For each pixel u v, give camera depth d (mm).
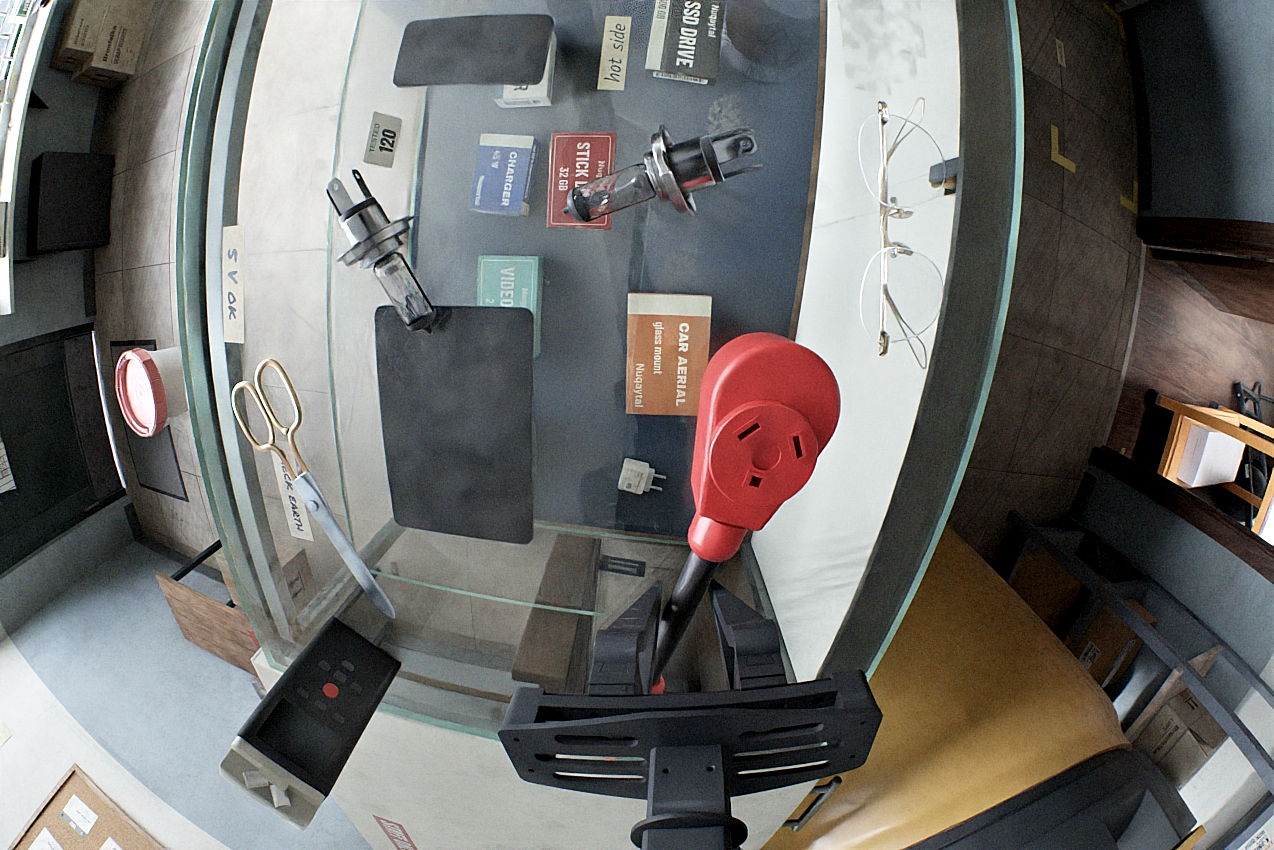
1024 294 1035
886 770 487
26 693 500
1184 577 659
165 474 1434
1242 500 943
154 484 1463
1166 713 448
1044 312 1043
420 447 433
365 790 416
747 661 170
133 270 1143
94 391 1284
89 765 498
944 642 633
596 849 417
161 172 1017
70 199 808
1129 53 636
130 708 780
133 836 412
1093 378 1087
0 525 696
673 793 123
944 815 381
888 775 478
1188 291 909
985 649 583
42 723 471
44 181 642
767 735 139
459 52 311
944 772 431
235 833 623
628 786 154
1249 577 403
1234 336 904
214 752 824
